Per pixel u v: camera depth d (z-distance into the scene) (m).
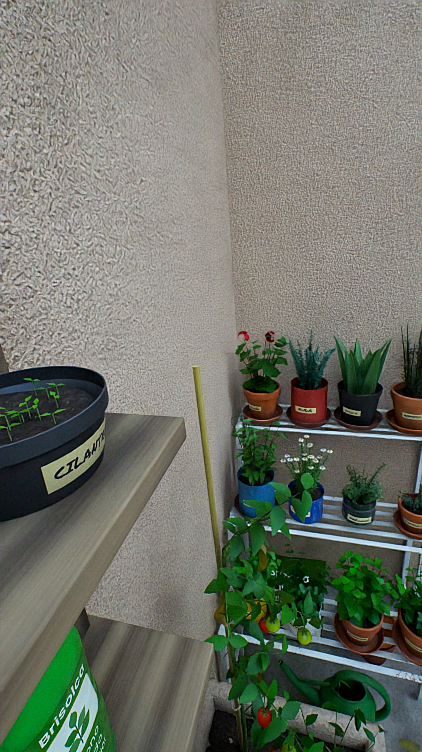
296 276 1.226
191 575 0.933
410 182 1.046
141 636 0.411
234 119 1.098
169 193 0.733
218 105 1.051
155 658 0.389
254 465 1.147
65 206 0.438
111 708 0.352
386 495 1.465
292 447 1.491
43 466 0.191
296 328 1.295
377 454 1.405
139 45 0.601
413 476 1.401
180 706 0.349
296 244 1.188
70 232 0.448
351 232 1.133
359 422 1.206
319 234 1.159
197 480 0.959
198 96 0.884
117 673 0.379
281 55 1.011
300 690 1.264
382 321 1.211
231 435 1.330
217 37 1.023
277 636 0.866
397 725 1.242
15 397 0.251
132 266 0.597
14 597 0.156
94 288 0.498
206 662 0.381
